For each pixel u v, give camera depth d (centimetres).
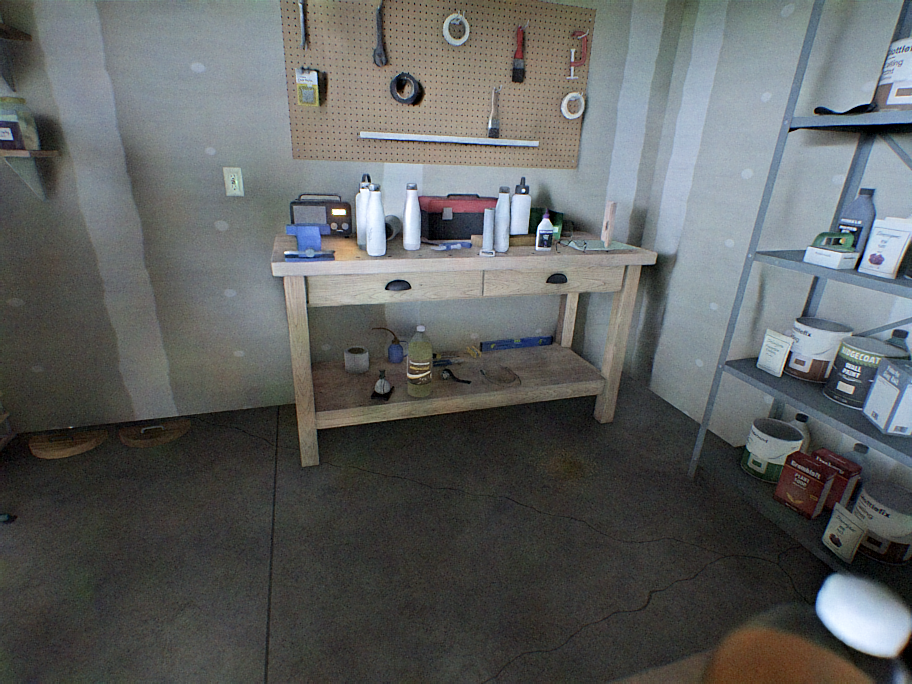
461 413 248.7
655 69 244.2
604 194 261.5
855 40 167.6
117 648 126.6
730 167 219.4
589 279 211.9
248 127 199.9
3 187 182.9
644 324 283.5
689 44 236.0
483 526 173.6
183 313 218.8
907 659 132.7
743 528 178.1
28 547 156.5
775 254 164.7
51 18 169.7
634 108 248.5
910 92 131.5
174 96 188.5
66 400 217.3
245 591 144.3
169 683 119.0
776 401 205.0
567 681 123.3
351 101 205.8
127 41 178.2
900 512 142.8
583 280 211.2
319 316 238.4
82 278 201.7
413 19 201.6
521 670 125.5
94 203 193.4
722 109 221.0
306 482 192.5
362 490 189.3
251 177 207.0
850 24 168.6
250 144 202.3
